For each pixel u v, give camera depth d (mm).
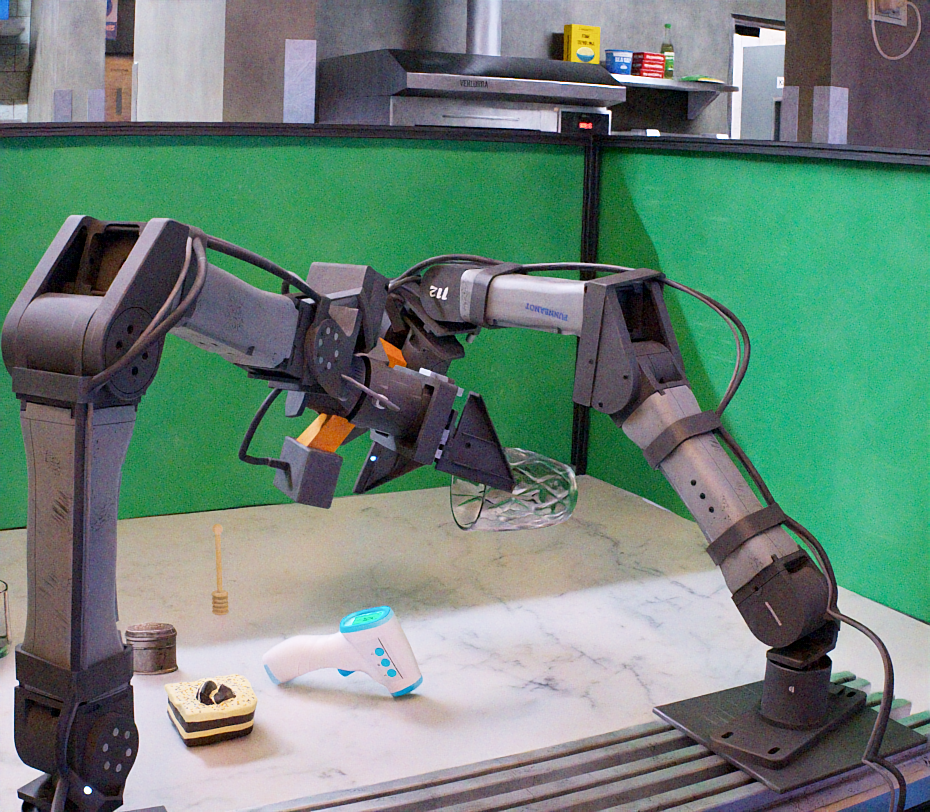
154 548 1700
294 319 957
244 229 1835
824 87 2450
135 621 1434
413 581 1614
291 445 1086
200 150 1775
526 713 1237
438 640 1421
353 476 1996
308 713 1220
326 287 1067
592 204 2076
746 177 1748
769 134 7407
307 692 1269
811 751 1055
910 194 1469
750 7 6170
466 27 5288
